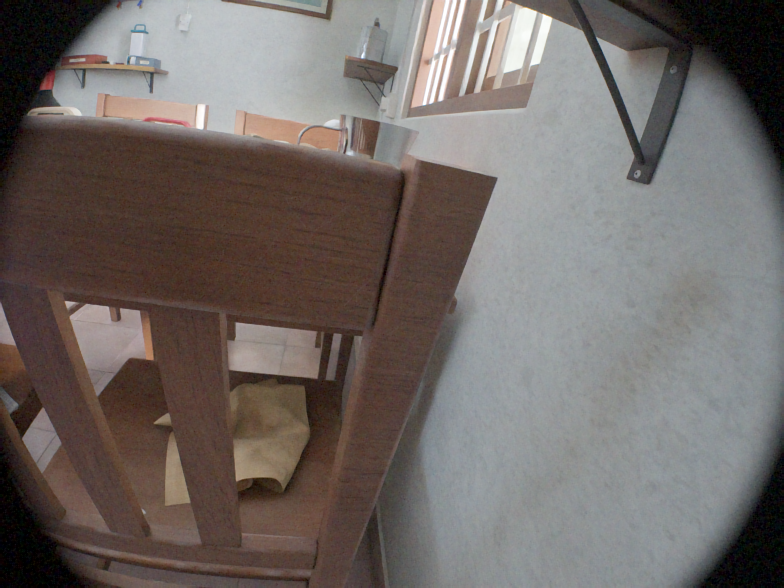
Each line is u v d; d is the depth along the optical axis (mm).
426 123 906
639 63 249
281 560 317
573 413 290
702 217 197
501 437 392
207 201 133
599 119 294
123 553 365
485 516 398
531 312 369
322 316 161
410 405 197
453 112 800
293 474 528
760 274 160
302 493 503
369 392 188
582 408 281
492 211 484
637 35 221
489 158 512
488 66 793
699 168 200
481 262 499
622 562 215
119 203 129
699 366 191
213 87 1974
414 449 678
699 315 195
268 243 143
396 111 1421
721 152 184
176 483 463
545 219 363
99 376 1173
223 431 215
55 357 173
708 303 190
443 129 752
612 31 231
